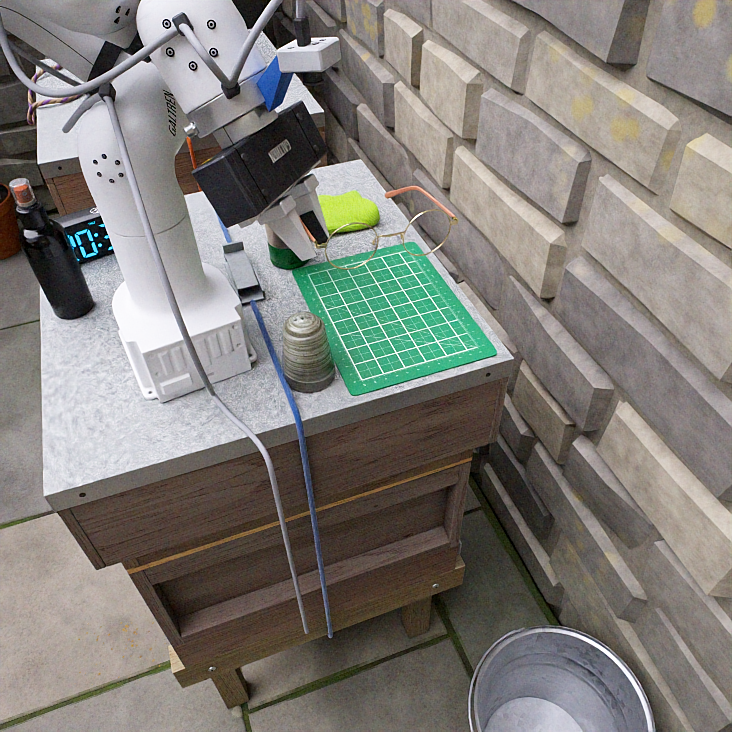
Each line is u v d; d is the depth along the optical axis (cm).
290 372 68.0
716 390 77.7
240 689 123.2
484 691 110.7
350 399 68.5
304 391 68.9
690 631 94.6
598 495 107.3
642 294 83.0
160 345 64.0
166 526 70.7
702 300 73.7
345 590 100.6
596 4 76.2
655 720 108.3
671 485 87.7
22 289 225.2
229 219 51.6
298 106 57.2
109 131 53.5
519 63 97.2
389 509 93.6
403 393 69.4
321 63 46.5
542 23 90.9
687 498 85.5
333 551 96.1
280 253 83.1
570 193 92.4
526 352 117.0
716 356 73.8
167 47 47.6
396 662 133.1
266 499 73.8
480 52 105.9
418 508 96.4
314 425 67.8
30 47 220.0
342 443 71.8
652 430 91.8
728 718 91.3
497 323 129.7
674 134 73.1
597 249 89.8
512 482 141.3
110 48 60.2
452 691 128.9
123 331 65.6
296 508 80.8
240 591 94.5
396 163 158.4
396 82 146.2
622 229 83.6
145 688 130.9
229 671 116.2
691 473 86.3
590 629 121.9
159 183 57.4
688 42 67.2
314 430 68.4
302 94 124.3
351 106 175.6
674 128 72.8
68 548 153.7
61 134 115.0
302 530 84.7
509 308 121.2
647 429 92.3
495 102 105.7
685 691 98.9
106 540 68.7
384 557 99.9
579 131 87.4
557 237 99.8
